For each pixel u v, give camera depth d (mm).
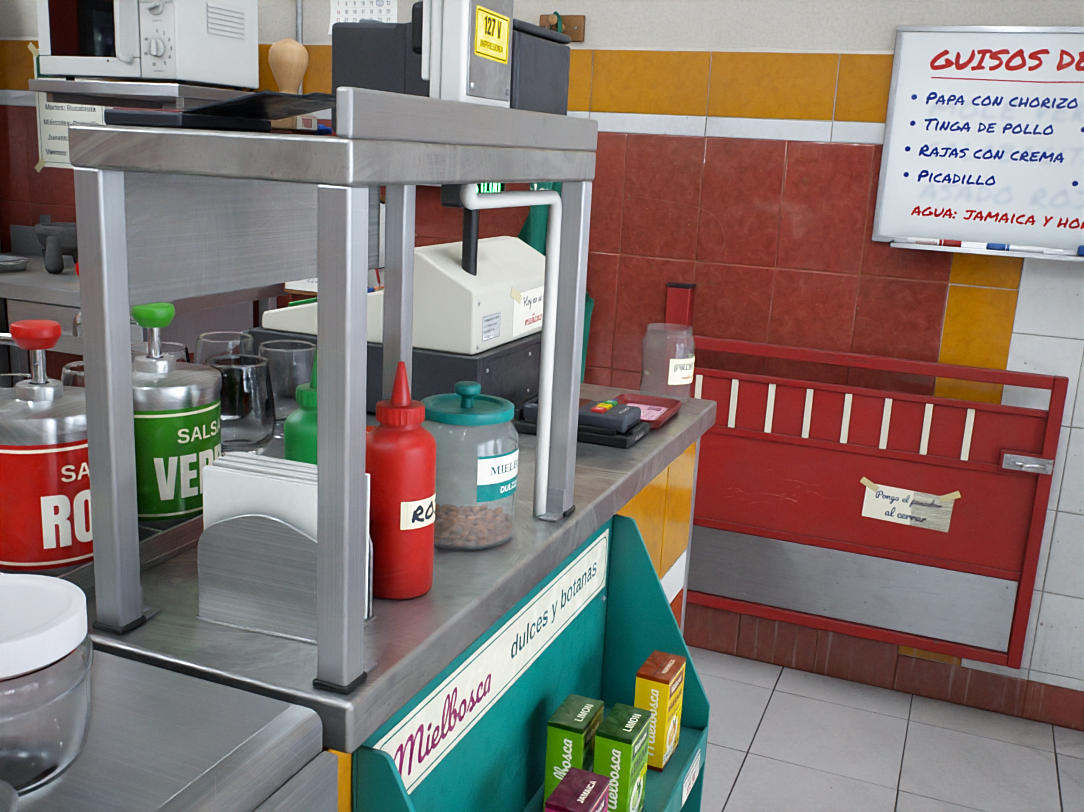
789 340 2682
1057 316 2444
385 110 698
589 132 1053
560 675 1222
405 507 896
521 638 1086
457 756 974
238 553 835
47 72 2832
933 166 2470
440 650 867
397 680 803
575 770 1032
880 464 2588
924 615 2618
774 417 2662
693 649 2930
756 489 2716
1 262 3022
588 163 1062
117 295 777
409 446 888
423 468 898
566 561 1187
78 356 3573
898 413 2548
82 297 775
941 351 2553
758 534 2733
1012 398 2515
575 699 1166
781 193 2618
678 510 1677
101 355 779
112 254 768
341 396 708
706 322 2752
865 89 2500
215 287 920
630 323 2829
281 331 1574
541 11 2759
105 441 794
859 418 2585
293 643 829
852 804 2257
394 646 833
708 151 2663
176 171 720
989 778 2380
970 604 2572
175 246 867
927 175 2479
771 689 2730
